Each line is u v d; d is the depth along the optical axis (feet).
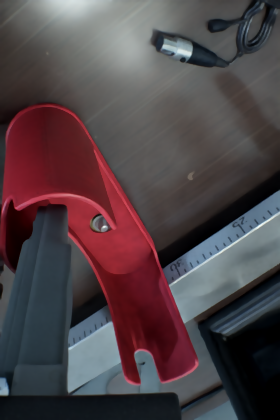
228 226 0.776
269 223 0.738
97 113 0.595
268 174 0.781
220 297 0.855
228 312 1.036
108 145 0.637
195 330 1.098
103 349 0.861
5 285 0.776
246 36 0.568
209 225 0.829
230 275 0.812
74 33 0.510
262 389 1.004
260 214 0.748
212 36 0.565
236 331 1.035
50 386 0.267
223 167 0.736
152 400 0.242
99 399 0.238
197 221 0.811
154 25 0.532
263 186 0.799
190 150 0.689
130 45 0.541
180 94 0.613
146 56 0.558
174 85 0.600
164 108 0.621
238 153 0.724
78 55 0.530
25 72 0.525
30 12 0.478
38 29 0.494
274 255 0.811
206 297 0.840
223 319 1.037
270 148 0.738
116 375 1.143
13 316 0.320
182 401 1.416
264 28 0.571
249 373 0.990
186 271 0.769
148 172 0.695
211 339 1.022
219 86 0.622
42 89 0.547
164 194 0.738
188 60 0.549
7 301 0.808
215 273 0.792
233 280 0.827
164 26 0.537
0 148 0.586
